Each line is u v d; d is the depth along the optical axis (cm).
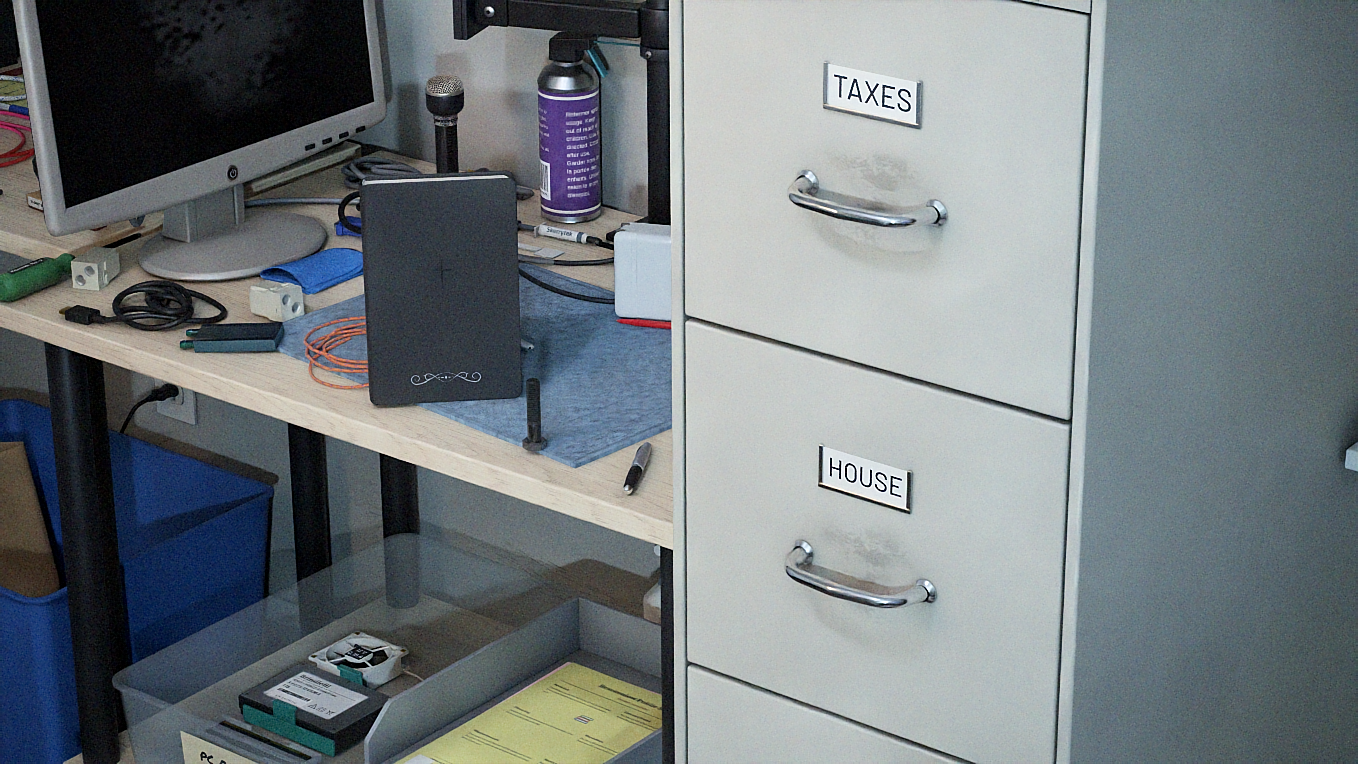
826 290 231.9
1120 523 229.1
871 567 237.7
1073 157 214.4
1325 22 237.1
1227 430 240.2
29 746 357.5
